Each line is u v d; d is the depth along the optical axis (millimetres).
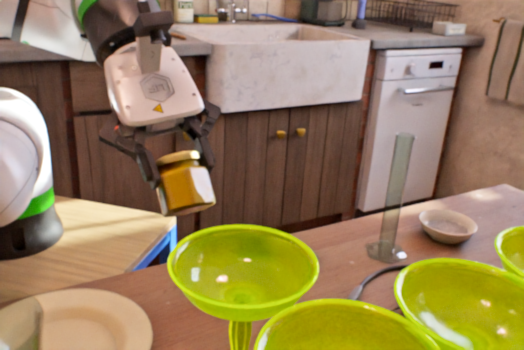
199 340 580
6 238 809
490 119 2405
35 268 799
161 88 613
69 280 775
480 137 2467
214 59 1739
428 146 2444
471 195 1006
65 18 714
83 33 668
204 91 1831
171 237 978
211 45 1726
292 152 2083
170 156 588
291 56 1864
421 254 785
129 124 585
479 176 2505
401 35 2217
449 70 2317
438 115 2398
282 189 2129
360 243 805
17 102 778
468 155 2543
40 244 838
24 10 708
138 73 609
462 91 2517
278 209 2159
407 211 922
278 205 2151
